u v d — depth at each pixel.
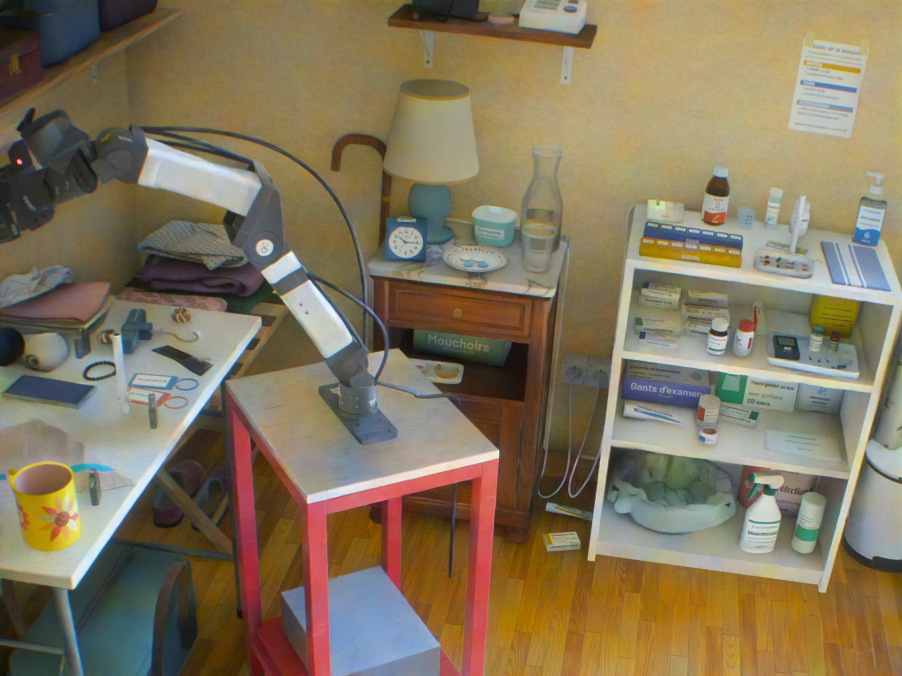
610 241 2.906
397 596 2.403
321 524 1.902
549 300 2.683
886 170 2.744
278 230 1.779
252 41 2.691
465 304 2.656
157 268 2.741
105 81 2.649
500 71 2.692
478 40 2.655
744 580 2.996
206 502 2.993
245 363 2.622
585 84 2.693
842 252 2.702
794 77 2.642
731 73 2.651
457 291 2.640
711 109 2.702
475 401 2.799
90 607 2.274
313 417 2.049
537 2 2.532
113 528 1.738
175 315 2.252
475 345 2.892
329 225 2.940
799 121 2.698
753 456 2.805
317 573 1.951
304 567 1.961
